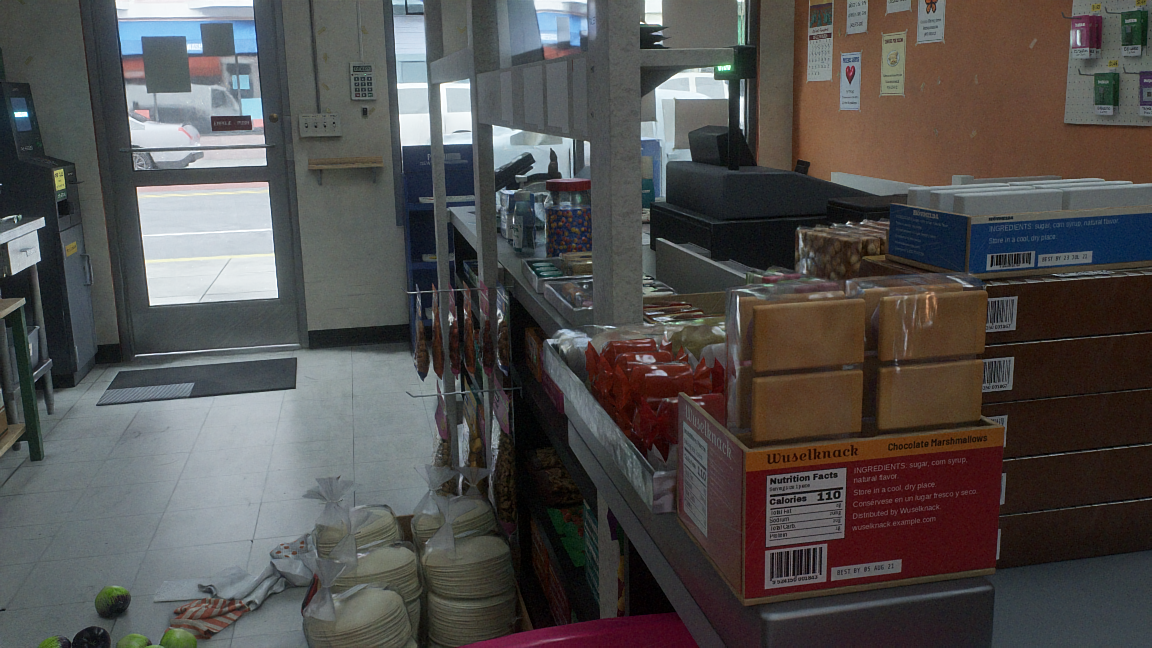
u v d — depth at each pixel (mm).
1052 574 670
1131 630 600
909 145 4704
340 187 5485
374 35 5368
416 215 5578
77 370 4955
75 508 3466
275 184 5498
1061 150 3700
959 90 4291
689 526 627
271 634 2613
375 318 5662
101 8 5160
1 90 4646
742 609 563
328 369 5177
